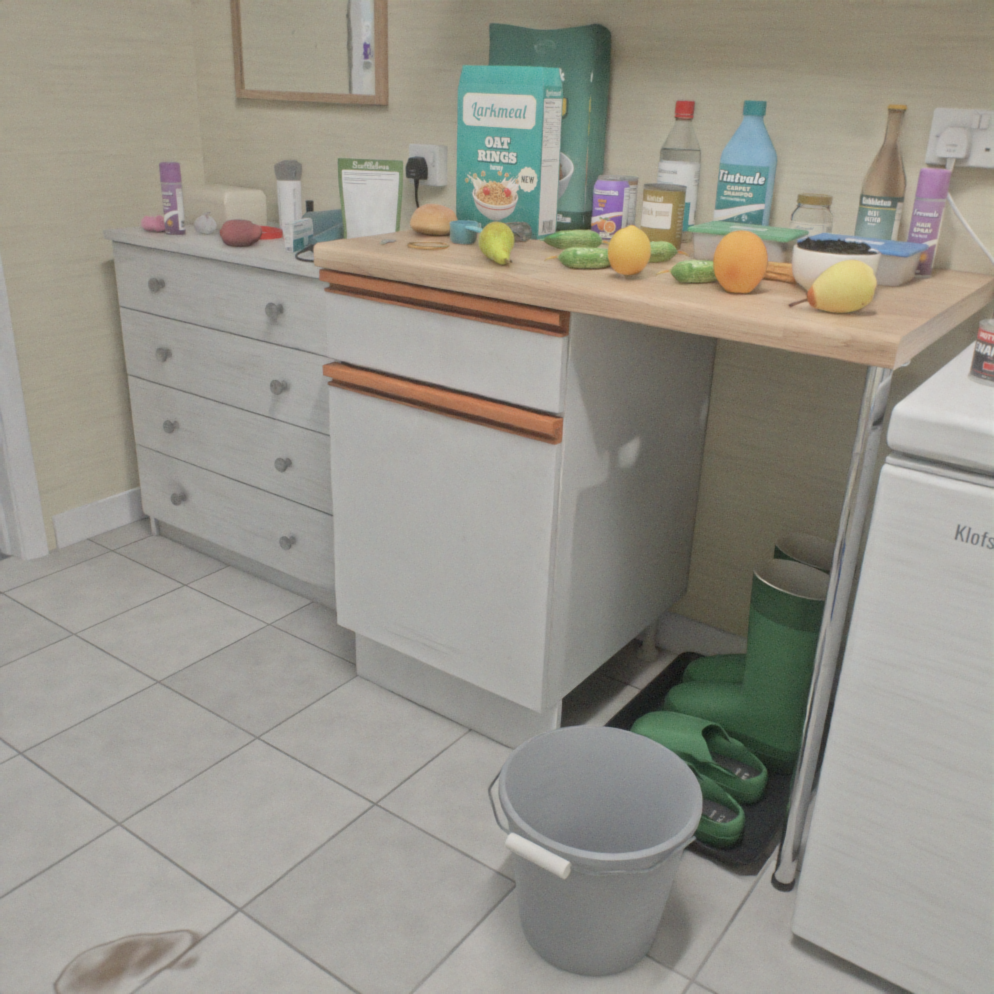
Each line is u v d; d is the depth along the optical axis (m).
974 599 1.137
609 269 1.534
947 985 1.310
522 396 1.542
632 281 1.445
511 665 1.734
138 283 2.357
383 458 1.767
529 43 1.820
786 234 1.572
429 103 2.175
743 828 1.647
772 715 1.780
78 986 1.355
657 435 1.825
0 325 2.309
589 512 1.678
